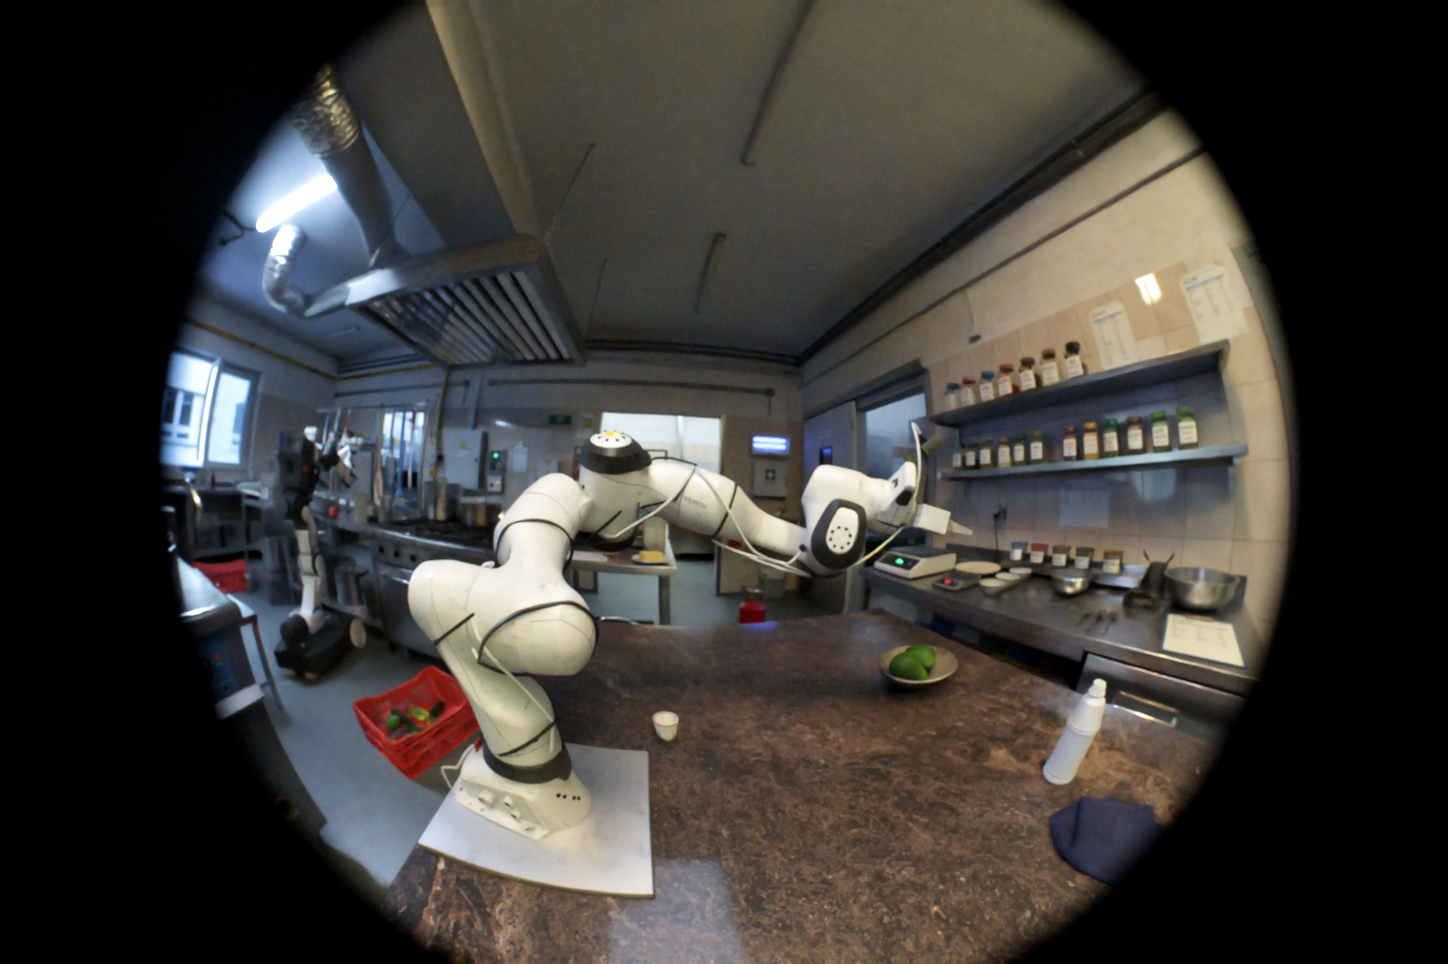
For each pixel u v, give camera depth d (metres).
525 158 1.111
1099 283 0.660
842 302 3.110
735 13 0.420
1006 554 1.321
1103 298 0.662
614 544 0.576
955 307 1.730
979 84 0.472
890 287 2.311
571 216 1.792
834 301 3.113
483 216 1.232
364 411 2.913
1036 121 0.488
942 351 1.920
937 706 0.544
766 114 0.996
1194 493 0.326
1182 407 0.336
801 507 4.234
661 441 6.738
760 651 0.990
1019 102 0.446
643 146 1.252
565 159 1.225
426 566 0.265
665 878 0.175
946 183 1.237
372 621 1.122
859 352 3.000
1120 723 0.184
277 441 1.462
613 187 1.578
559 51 0.481
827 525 0.526
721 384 4.162
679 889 0.159
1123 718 0.188
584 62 0.584
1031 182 0.767
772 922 0.110
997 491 1.479
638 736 0.513
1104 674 0.322
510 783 0.215
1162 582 0.383
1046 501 1.128
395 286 0.856
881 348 2.646
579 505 0.506
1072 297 0.842
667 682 0.764
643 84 0.796
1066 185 0.606
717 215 1.966
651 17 0.413
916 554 1.424
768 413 4.264
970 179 1.118
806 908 0.125
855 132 1.066
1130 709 0.199
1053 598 0.729
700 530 0.594
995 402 1.262
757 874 0.189
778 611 3.453
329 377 2.437
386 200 0.656
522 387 3.632
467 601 0.247
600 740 0.474
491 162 0.876
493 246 0.993
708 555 6.661
